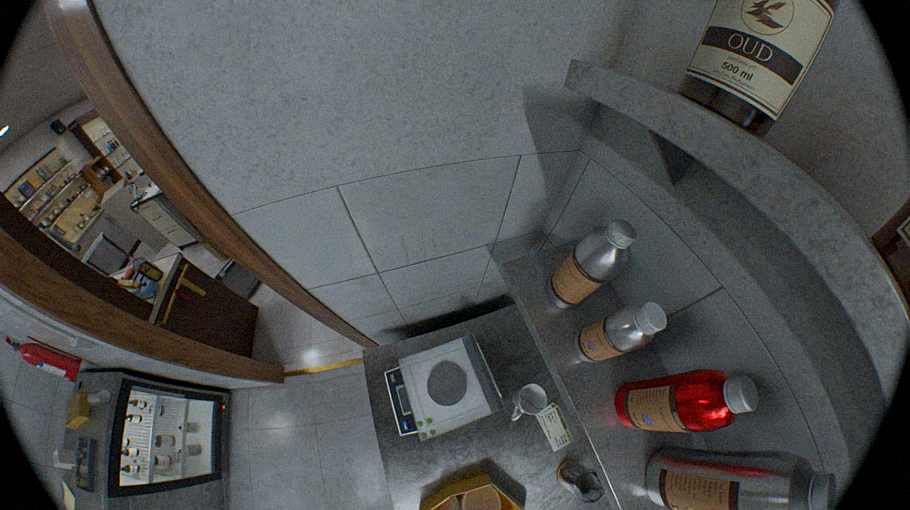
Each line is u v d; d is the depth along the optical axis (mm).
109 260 1346
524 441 472
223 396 981
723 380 107
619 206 310
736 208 140
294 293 411
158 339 467
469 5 154
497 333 700
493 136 289
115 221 1498
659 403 154
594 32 193
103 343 269
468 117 256
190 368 592
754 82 53
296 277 384
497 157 322
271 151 202
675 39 141
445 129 260
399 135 247
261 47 125
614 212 323
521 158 337
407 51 177
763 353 107
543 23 179
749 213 126
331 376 1273
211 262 1836
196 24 83
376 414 522
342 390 1219
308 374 1262
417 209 355
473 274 625
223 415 904
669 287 241
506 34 184
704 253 185
